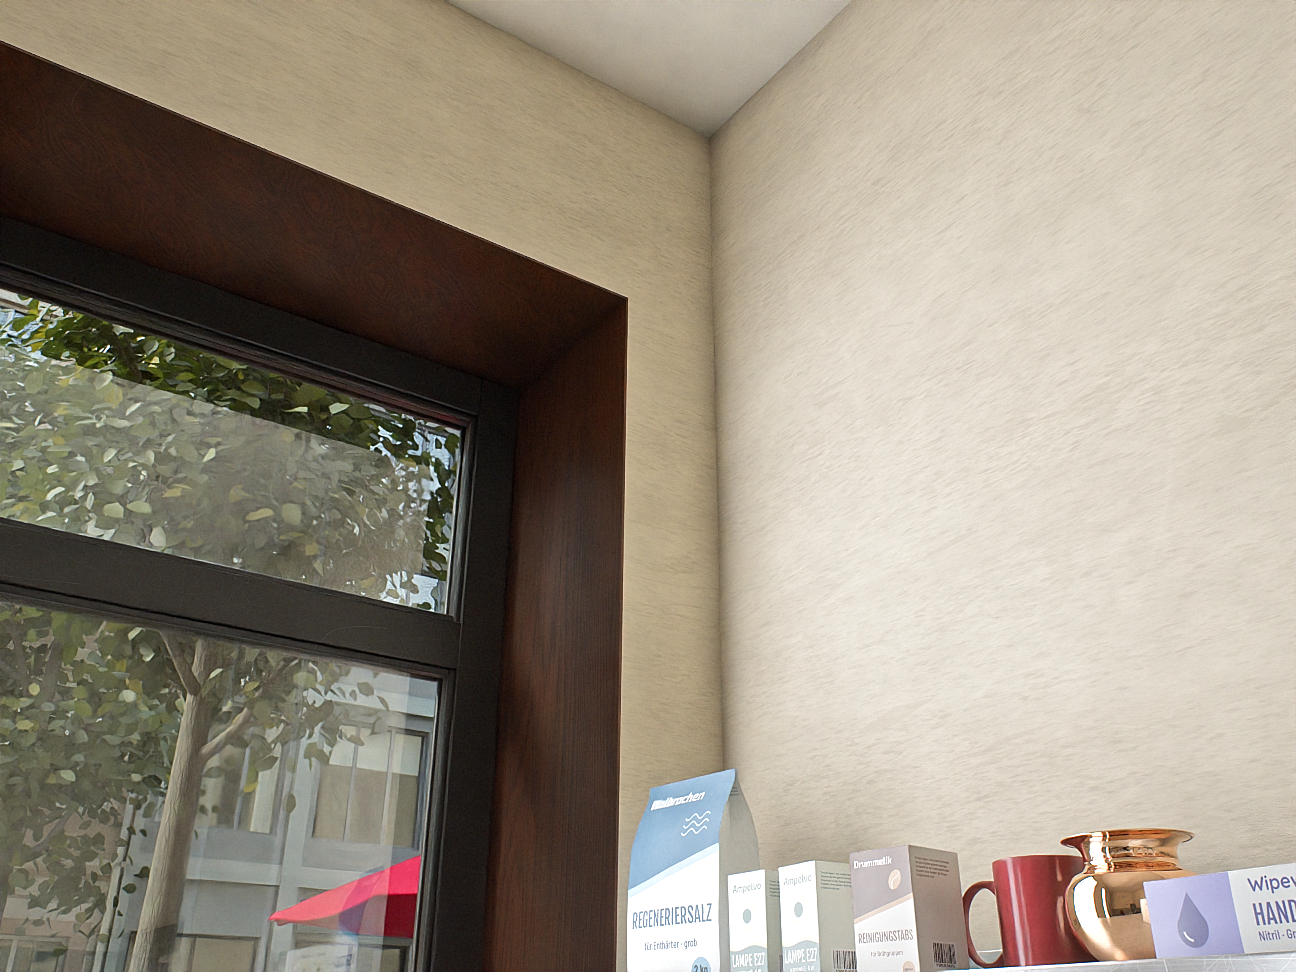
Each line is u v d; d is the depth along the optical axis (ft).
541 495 5.936
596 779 4.772
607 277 5.699
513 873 5.142
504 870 5.218
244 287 5.655
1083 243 4.064
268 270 5.529
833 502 4.833
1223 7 3.826
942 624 4.144
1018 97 4.542
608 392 5.611
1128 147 4.008
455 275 5.555
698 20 5.861
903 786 4.095
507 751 5.500
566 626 5.338
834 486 4.855
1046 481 3.922
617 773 4.655
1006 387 4.189
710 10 5.804
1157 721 3.349
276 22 5.082
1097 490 3.738
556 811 4.973
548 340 6.061
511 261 5.452
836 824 4.322
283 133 4.878
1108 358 3.840
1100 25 4.274
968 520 4.172
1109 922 2.765
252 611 5.147
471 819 5.379
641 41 5.987
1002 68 4.666
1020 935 3.079
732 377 5.741
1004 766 3.756
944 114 4.898
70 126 4.667
